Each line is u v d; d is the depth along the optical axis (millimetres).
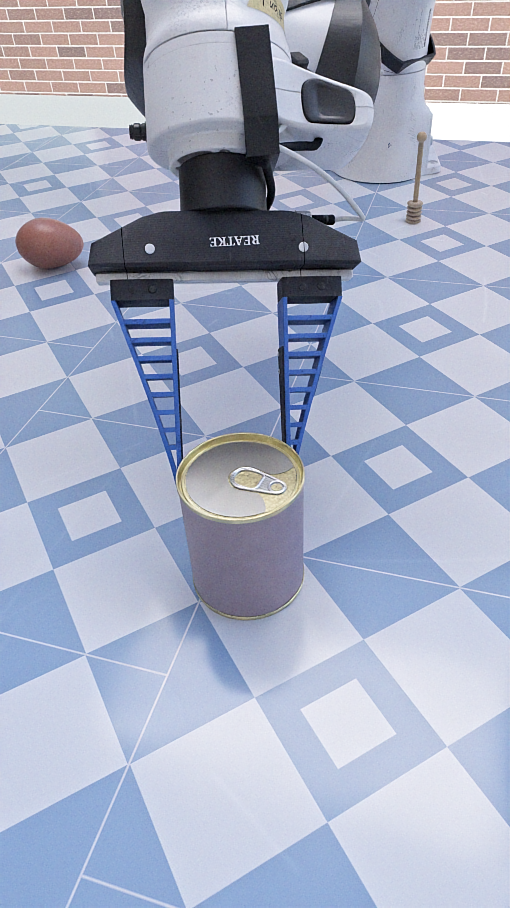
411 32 867
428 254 790
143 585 433
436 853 307
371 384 593
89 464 527
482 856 305
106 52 4549
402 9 846
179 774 339
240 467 384
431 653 385
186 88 348
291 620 407
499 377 592
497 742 344
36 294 758
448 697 364
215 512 357
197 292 743
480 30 3865
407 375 601
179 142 369
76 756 349
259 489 369
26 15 4542
